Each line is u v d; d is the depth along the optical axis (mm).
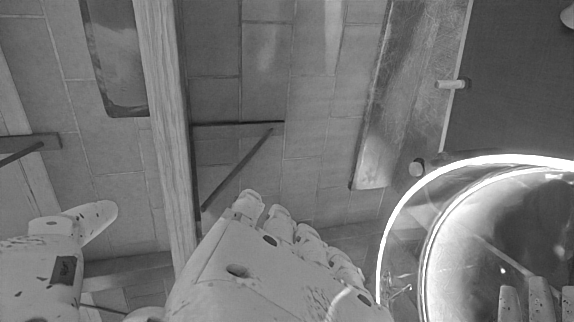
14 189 492
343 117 572
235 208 151
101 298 647
